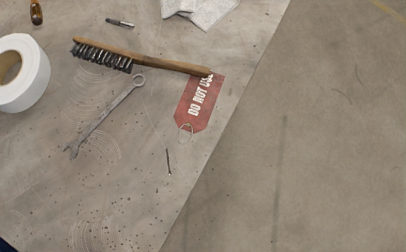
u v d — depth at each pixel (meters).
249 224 1.320
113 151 0.493
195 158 0.502
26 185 0.461
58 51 0.538
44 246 0.436
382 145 1.489
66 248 0.439
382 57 1.660
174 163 0.497
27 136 0.486
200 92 0.535
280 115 1.484
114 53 0.521
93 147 0.492
